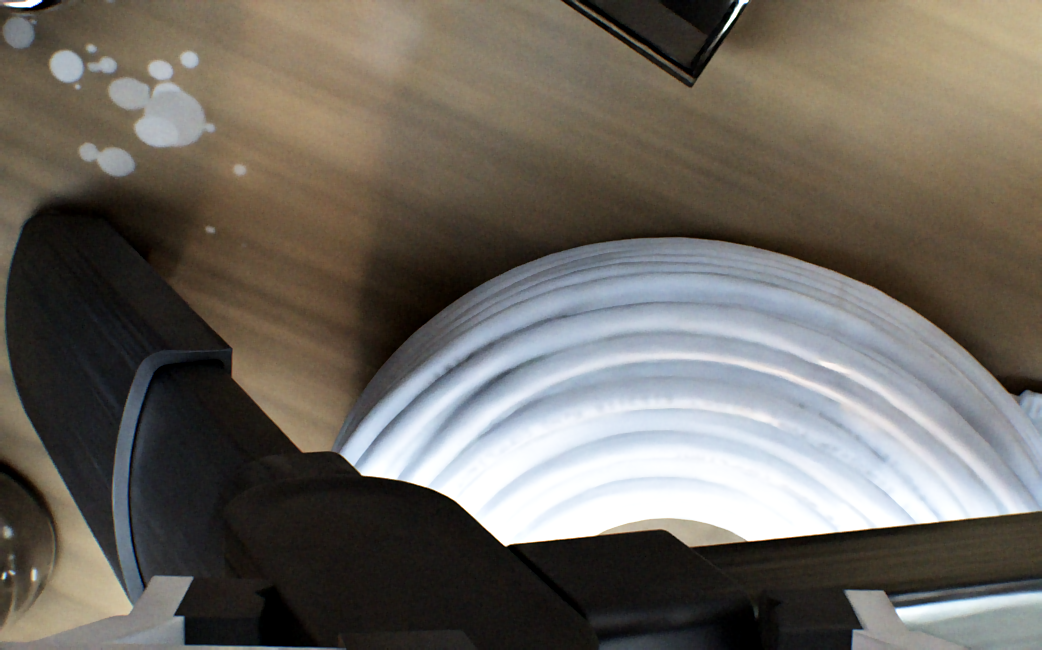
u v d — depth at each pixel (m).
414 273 0.426
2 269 0.438
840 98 0.406
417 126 0.418
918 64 0.402
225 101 0.422
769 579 0.240
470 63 0.413
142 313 0.344
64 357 0.367
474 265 0.424
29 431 0.447
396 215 0.423
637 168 0.414
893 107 0.405
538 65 0.411
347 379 0.434
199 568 0.282
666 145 0.412
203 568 0.269
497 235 0.422
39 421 0.402
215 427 0.293
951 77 0.402
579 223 0.419
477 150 0.418
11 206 0.434
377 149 0.420
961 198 0.408
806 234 0.414
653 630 0.222
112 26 0.420
